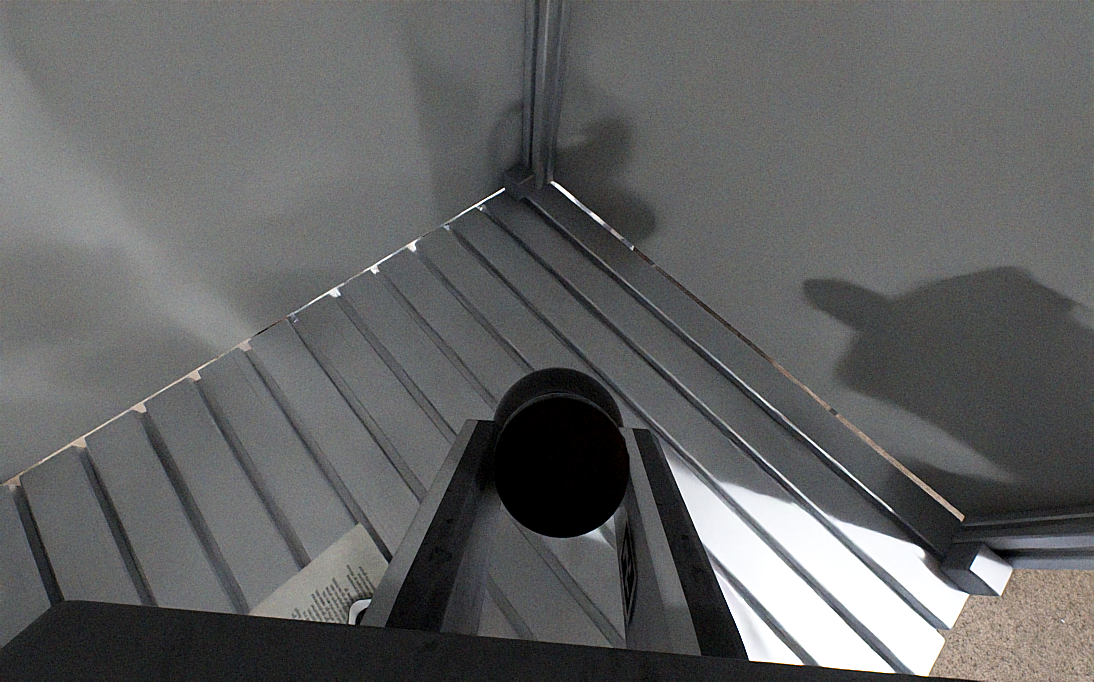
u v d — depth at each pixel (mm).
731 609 336
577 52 399
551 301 462
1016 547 323
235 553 338
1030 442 301
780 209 339
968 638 998
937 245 274
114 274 302
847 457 397
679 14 310
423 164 422
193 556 336
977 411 315
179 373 397
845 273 330
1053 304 248
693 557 59
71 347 316
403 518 355
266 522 349
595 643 322
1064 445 286
